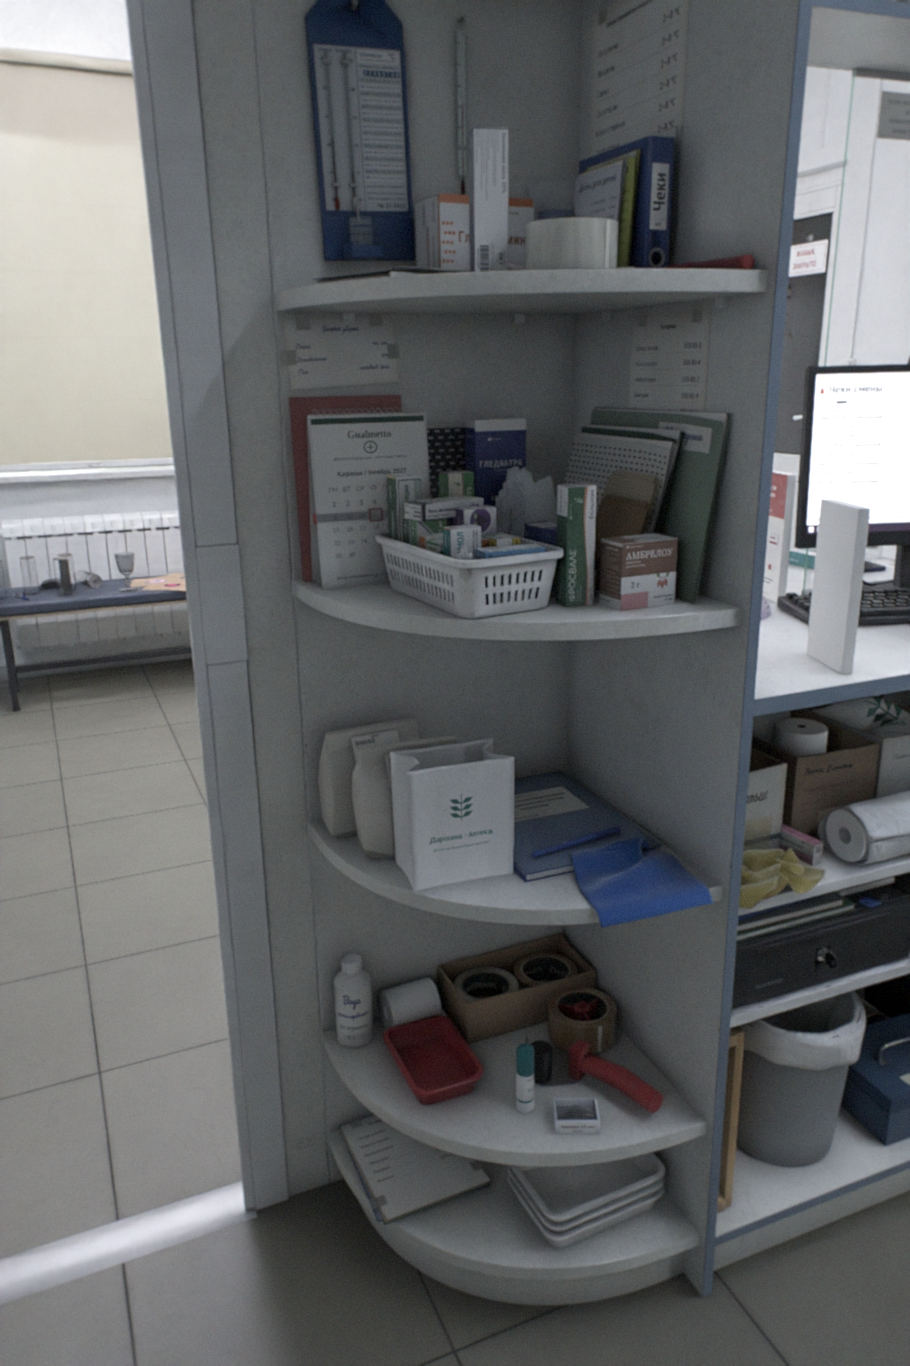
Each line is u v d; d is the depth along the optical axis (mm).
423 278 1038
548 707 1584
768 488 1118
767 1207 1482
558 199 1369
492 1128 1375
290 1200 1634
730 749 1224
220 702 1364
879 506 1633
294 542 1352
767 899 1324
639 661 1386
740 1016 1364
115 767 3439
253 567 1339
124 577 4424
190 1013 2111
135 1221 1591
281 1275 1501
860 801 1489
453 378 1378
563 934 1720
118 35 3984
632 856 1326
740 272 1048
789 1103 1508
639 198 1158
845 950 1423
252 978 1498
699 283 1035
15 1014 2120
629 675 1414
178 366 1232
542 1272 1390
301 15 1188
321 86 1209
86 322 4189
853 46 1392
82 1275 1508
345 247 1256
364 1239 1559
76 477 4300
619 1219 1450
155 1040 2028
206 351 1238
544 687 1571
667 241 1172
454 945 1636
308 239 1256
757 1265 1506
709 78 1107
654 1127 1373
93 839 2908
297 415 1297
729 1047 1415
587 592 1186
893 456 1617
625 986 1543
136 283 4223
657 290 1025
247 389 1275
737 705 1200
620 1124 1379
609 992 1594
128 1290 1483
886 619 1518
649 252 1166
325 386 1309
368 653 1438
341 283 1099
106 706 4074
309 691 1418
